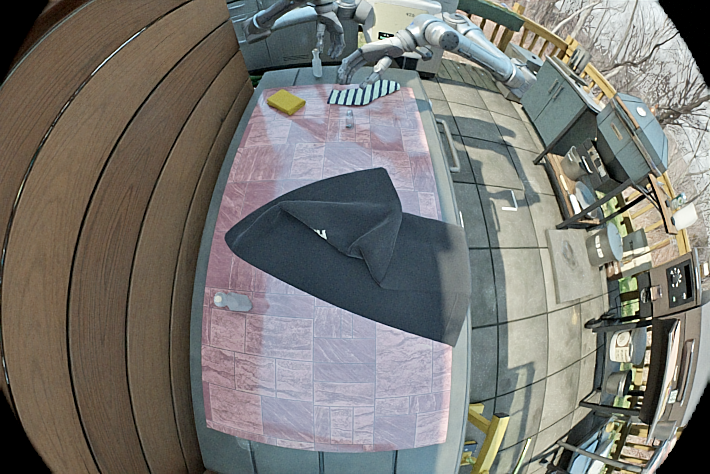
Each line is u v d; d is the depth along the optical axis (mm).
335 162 511
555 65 929
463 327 389
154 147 333
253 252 430
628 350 471
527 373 851
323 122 560
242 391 333
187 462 255
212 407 312
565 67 863
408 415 326
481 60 359
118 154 235
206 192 571
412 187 492
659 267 345
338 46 589
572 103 922
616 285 1001
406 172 506
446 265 425
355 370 360
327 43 1304
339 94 596
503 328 955
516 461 619
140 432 177
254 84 1332
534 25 1046
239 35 1112
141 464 122
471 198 1215
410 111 587
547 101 1190
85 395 96
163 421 259
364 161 514
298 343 375
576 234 1113
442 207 478
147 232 342
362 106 587
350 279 417
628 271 789
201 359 350
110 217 236
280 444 295
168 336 376
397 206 455
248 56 1323
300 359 365
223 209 466
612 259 859
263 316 390
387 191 483
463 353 370
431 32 319
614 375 529
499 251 1104
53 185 100
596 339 865
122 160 249
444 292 410
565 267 1028
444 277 418
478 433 747
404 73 673
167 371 339
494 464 641
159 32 213
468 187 1242
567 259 1046
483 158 1334
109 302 221
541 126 1352
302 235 445
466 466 663
